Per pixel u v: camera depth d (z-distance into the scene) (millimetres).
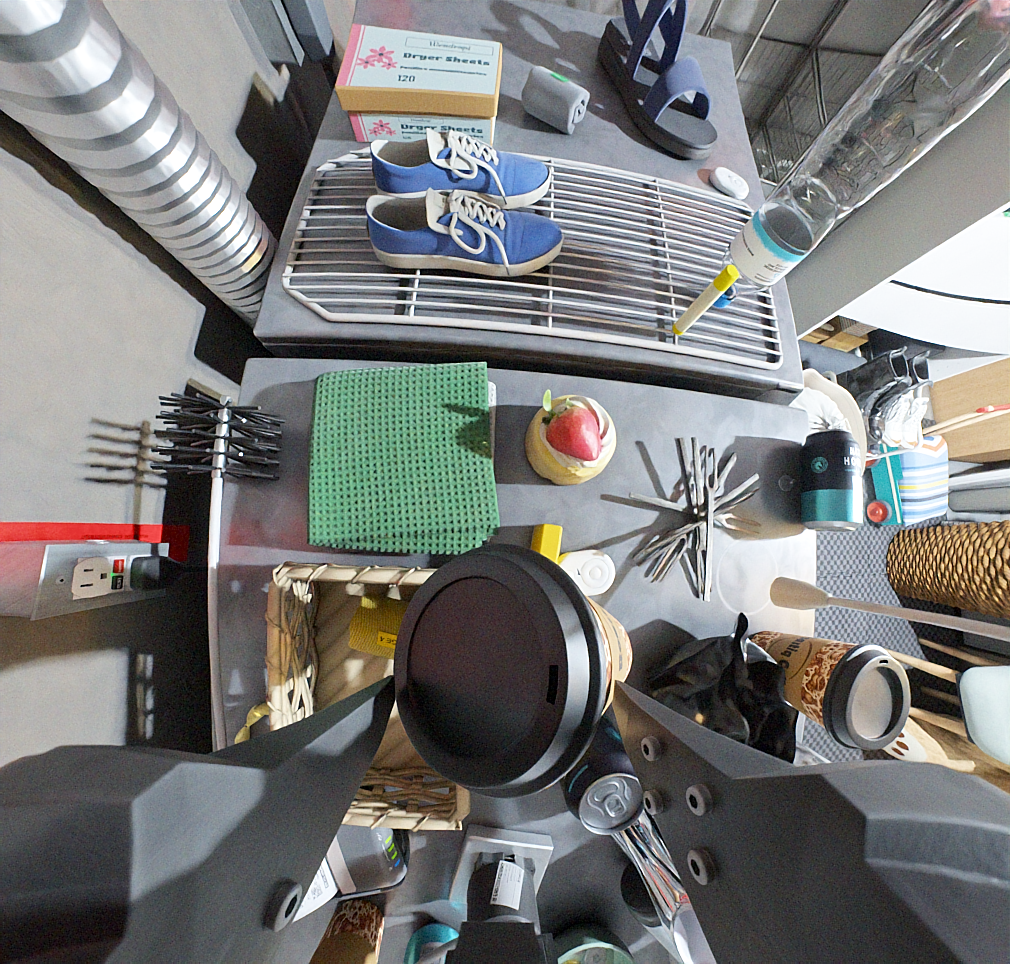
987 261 654
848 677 181
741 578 300
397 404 262
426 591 118
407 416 262
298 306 299
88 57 155
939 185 627
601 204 341
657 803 68
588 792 173
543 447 262
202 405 223
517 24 379
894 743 1100
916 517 1168
